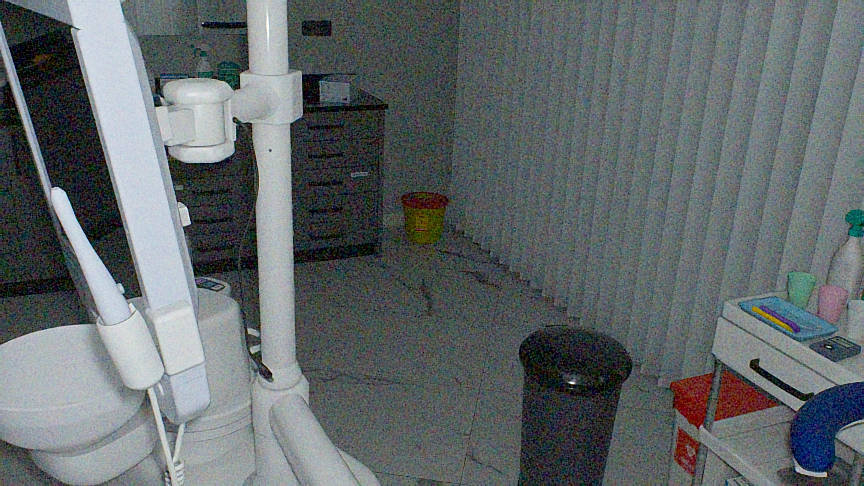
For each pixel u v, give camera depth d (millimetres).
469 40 4375
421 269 4235
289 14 4190
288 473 1305
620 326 3367
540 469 2337
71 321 3502
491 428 2843
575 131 3490
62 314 3563
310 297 3841
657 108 3020
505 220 4204
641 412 2983
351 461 1443
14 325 3444
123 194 700
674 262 3029
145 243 727
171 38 4000
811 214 2409
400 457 2659
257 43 1066
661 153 2981
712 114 2720
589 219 3520
